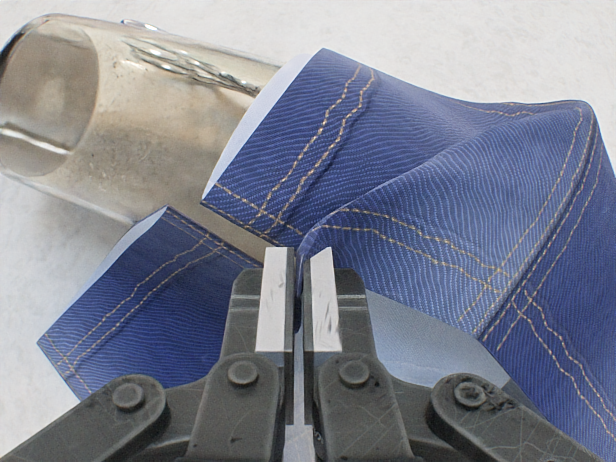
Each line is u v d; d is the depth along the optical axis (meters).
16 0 0.262
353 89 0.140
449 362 0.147
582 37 0.252
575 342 0.137
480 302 0.129
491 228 0.126
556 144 0.133
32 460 0.059
